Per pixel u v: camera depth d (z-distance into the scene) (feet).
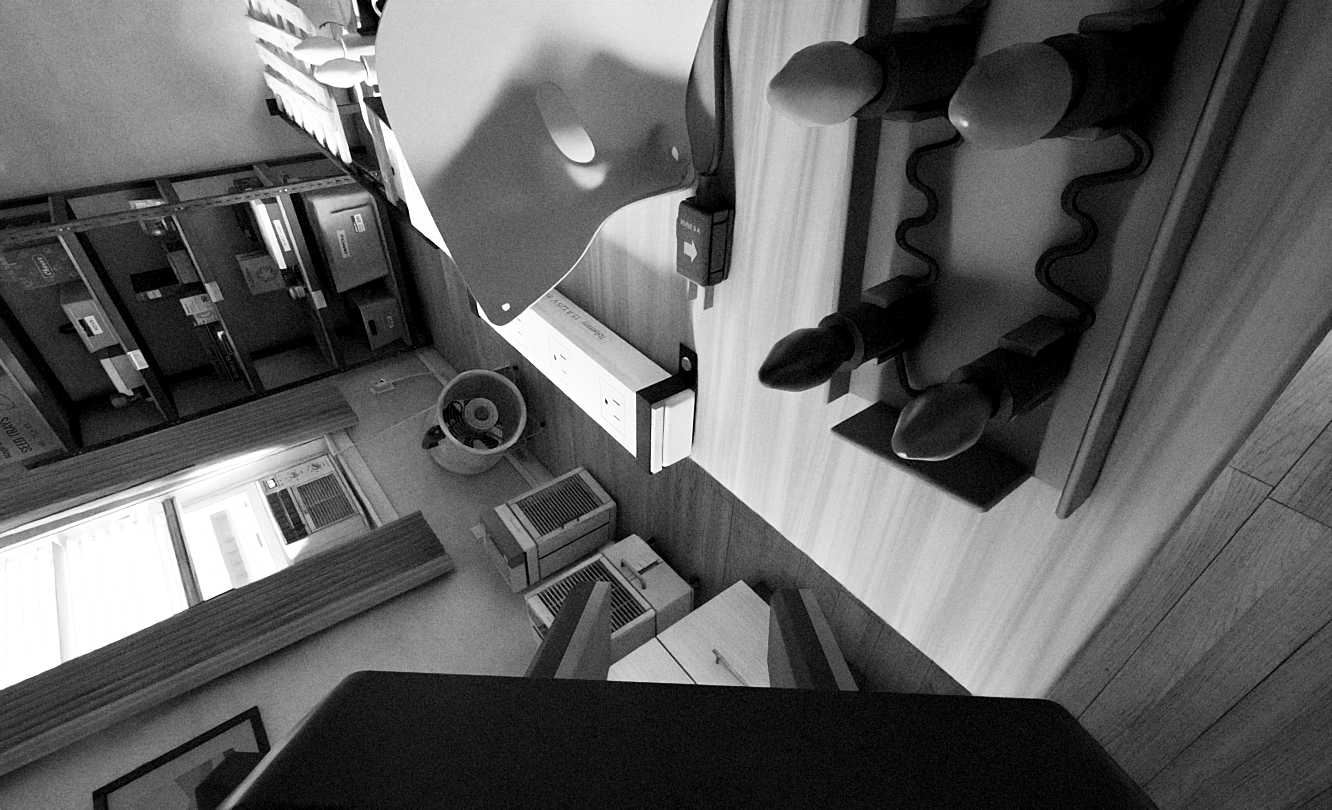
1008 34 0.638
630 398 1.348
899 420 0.615
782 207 0.973
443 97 0.927
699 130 1.052
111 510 8.901
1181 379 0.645
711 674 5.122
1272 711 2.975
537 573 7.839
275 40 8.097
